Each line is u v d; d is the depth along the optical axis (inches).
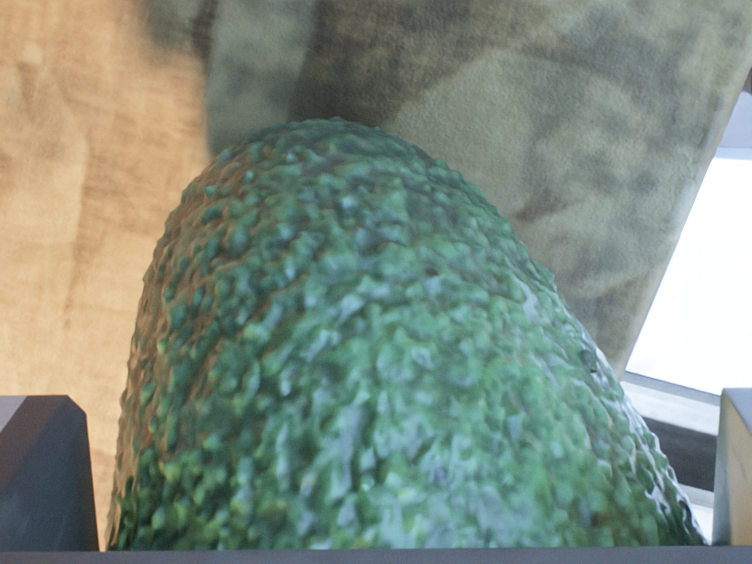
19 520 5.38
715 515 6.62
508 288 6.47
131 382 6.72
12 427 6.08
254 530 5.90
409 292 6.22
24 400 6.39
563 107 7.63
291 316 6.18
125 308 8.30
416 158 6.82
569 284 8.10
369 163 6.68
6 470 5.64
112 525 6.61
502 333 6.28
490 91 7.61
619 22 7.41
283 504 5.88
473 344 6.16
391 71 7.59
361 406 5.97
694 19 7.38
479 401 6.02
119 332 8.38
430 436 5.92
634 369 43.85
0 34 7.59
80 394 8.58
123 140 7.83
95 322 8.36
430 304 6.23
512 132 7.71
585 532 5.96
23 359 8.49
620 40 7.45
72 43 7.60
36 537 5.59
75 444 6.24
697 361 43.62
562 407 6.18
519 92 7.60
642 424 6.78
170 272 6.70
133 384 6.69
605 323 8.20
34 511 5.57
